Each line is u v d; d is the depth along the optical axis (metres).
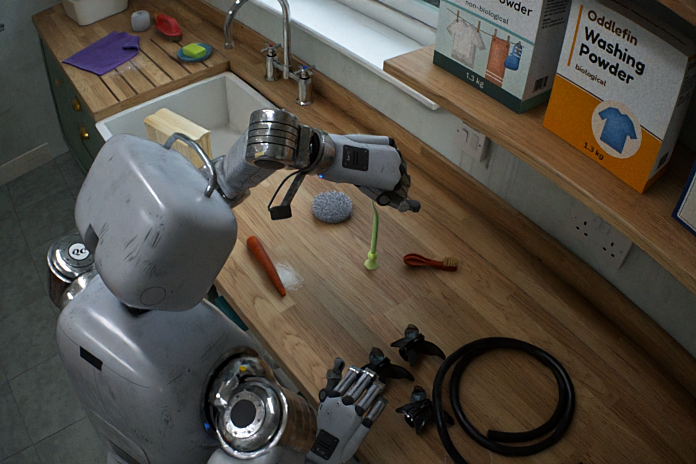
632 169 0.714
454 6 0.837
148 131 1.670
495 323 1.120
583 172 0.745
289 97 1.683
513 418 0.970
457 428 0.958
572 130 0.776
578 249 1.152
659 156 0.679
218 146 1.901
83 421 1.873
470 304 1.153
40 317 2.188
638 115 0.667
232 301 1.155
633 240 0.678
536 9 0.714
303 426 0.634
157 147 0.597
